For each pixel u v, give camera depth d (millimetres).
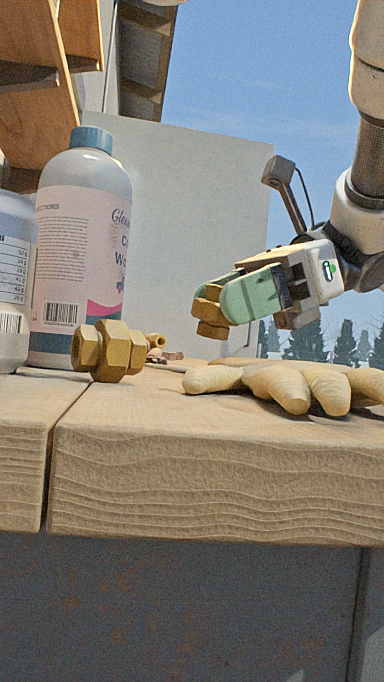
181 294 2496
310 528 172
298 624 221
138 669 212
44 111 882
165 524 165
